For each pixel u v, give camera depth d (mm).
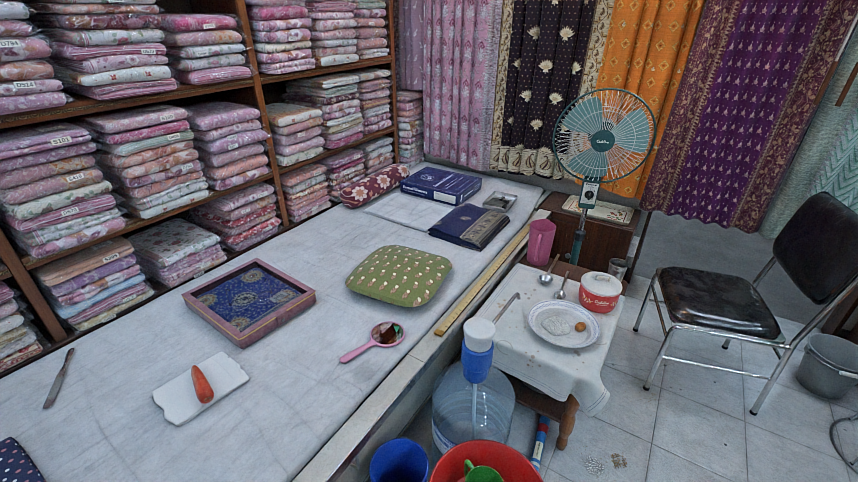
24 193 1084
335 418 1051
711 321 1503
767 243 2810
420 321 1371
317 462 969
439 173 2381
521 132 2220
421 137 2613
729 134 1677
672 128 1748
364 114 2135
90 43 1108
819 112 1495
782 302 2251
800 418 1618
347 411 1076
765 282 2413
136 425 1032
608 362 1867
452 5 2119
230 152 1557
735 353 1919
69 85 1237
